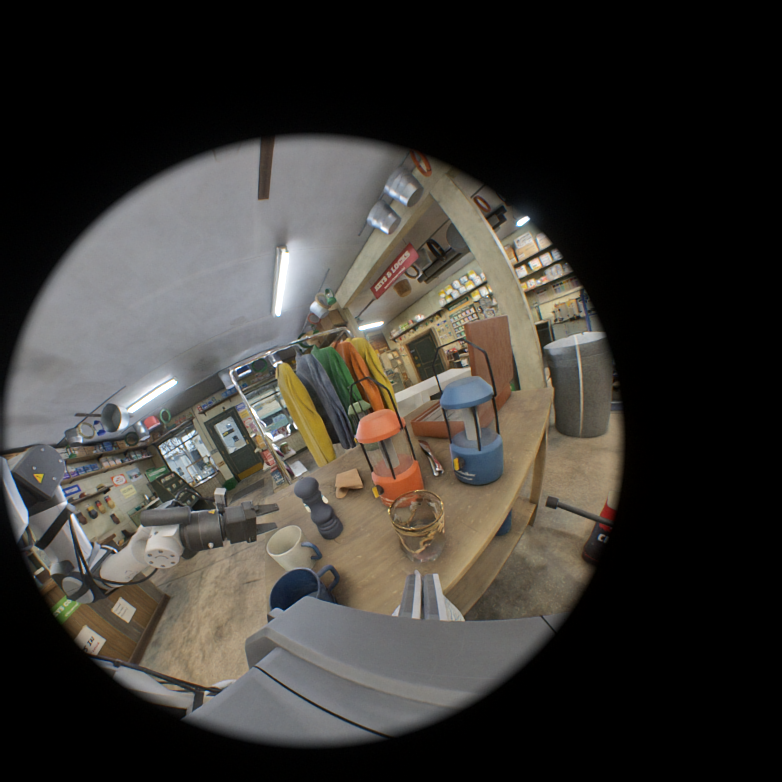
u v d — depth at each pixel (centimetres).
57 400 93.9
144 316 106.8
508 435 31.8
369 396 96.5
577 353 41.5
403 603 5.1
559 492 48.3
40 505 12.1
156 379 215.3
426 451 46.6
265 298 185.4
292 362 479.8
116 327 94.0
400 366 582.3
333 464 79.3
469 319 278.4
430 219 99.8
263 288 164.5
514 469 23.3
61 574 11.4
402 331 464.7
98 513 180.6
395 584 19.7
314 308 222.2
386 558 24.9
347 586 23.0
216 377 356.2
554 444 70.7
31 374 51.9
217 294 138.8
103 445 237.5
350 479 53.7
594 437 45.7
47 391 76.2
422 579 7.7
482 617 34.6
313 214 85.1
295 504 59.7
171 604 102.8
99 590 15.1
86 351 87.1
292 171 45.1
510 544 42.5
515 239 98.0
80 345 77.6
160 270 77.6
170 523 24.2
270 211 72.4
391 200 77.1
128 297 79.1
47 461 14.7
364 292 261.4
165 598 106.3
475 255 66.3
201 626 77.5
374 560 25.7
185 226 57.2
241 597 99.0
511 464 24.8
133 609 72.6
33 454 11.9
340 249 138.1
